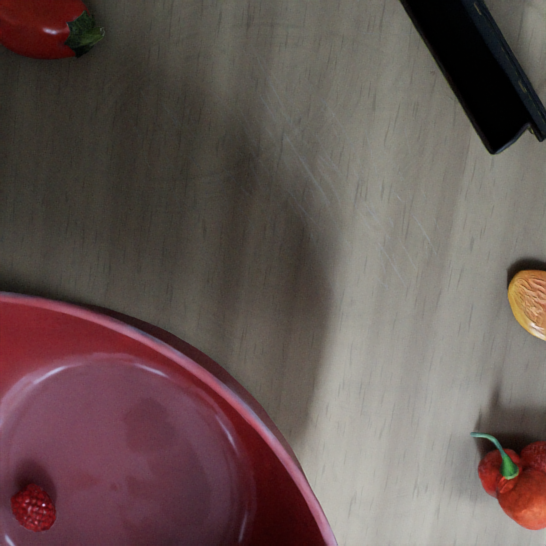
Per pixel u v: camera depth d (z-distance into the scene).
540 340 0.505
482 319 0.508
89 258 0.537
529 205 0.493
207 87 0.508
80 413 0.552
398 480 0.534
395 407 0.526
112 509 0.561
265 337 0.530
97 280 0.539
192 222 0.524
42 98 0.524
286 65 0.499
